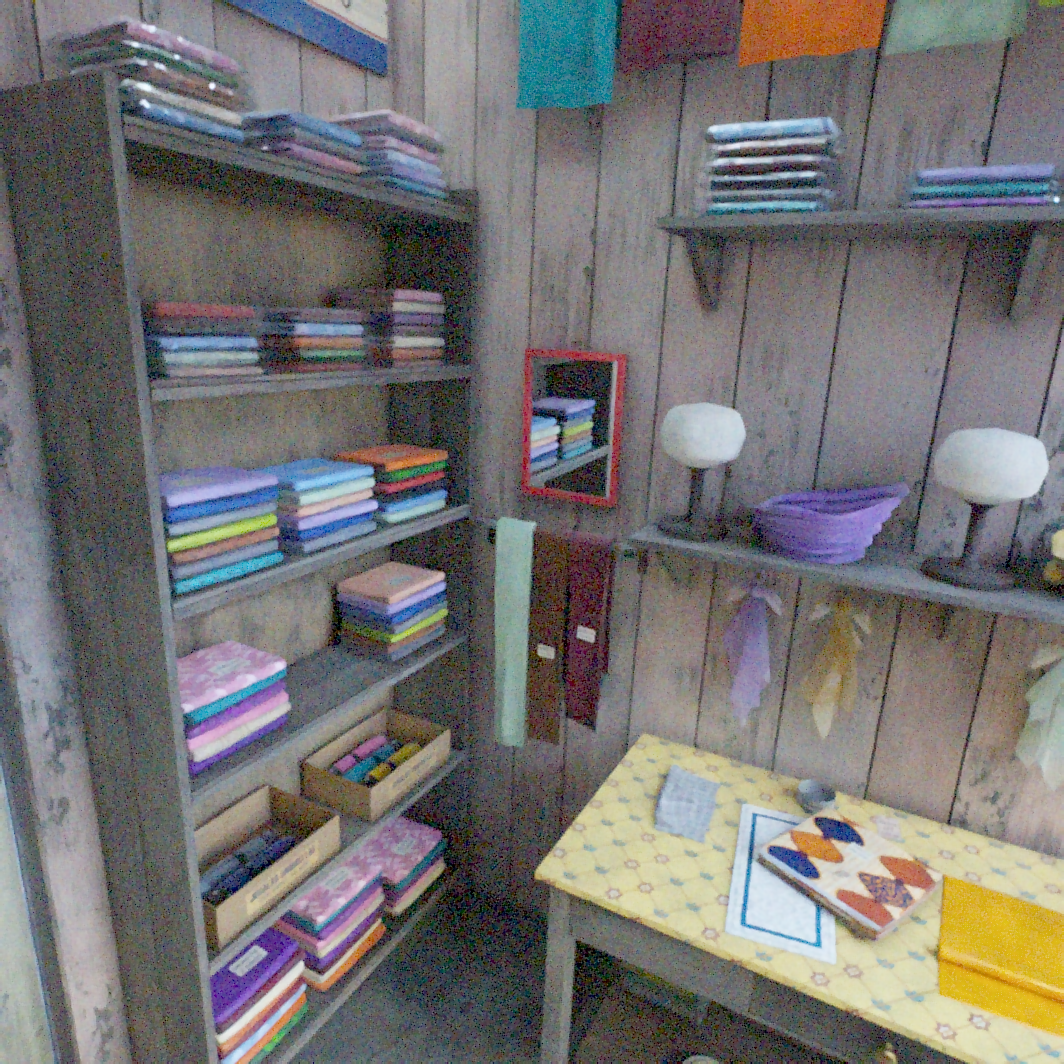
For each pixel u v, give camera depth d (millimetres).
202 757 1375
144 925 1462
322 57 1634
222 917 1452
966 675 1521
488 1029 1911
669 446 1512
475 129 1771
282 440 1700
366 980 2037
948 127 1332
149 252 1349
